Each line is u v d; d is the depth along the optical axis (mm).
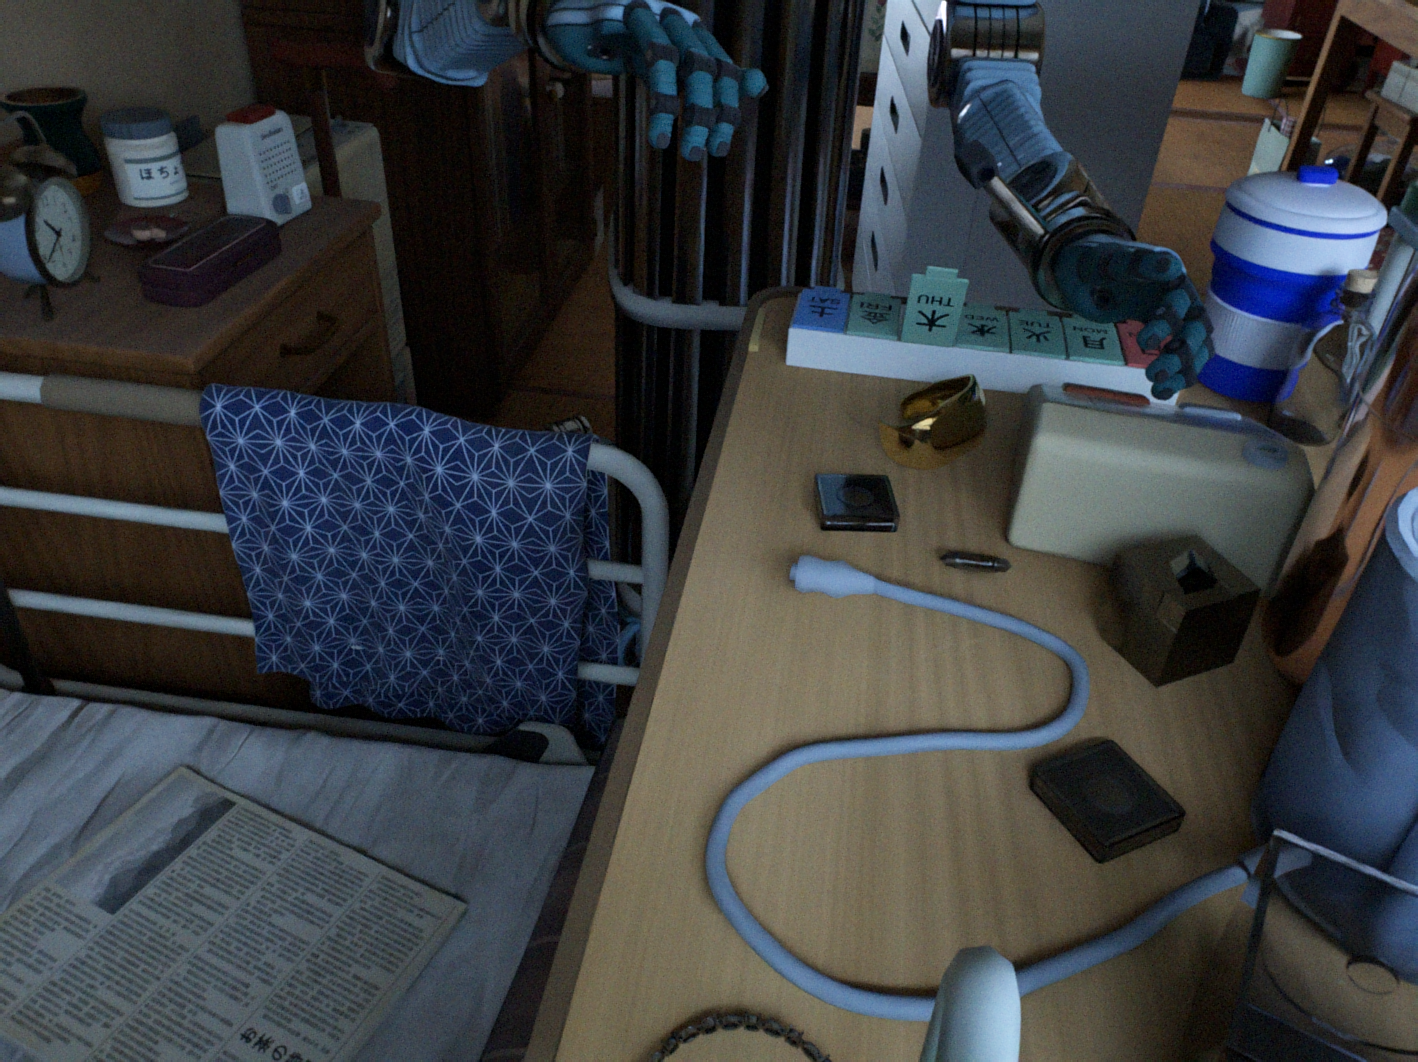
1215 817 418
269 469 859
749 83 565
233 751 899
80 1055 680
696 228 1053
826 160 1044
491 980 747
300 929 757
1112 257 609
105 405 856
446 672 979
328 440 839
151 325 1009
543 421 2125
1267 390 689
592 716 1021
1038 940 371
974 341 683
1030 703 463
